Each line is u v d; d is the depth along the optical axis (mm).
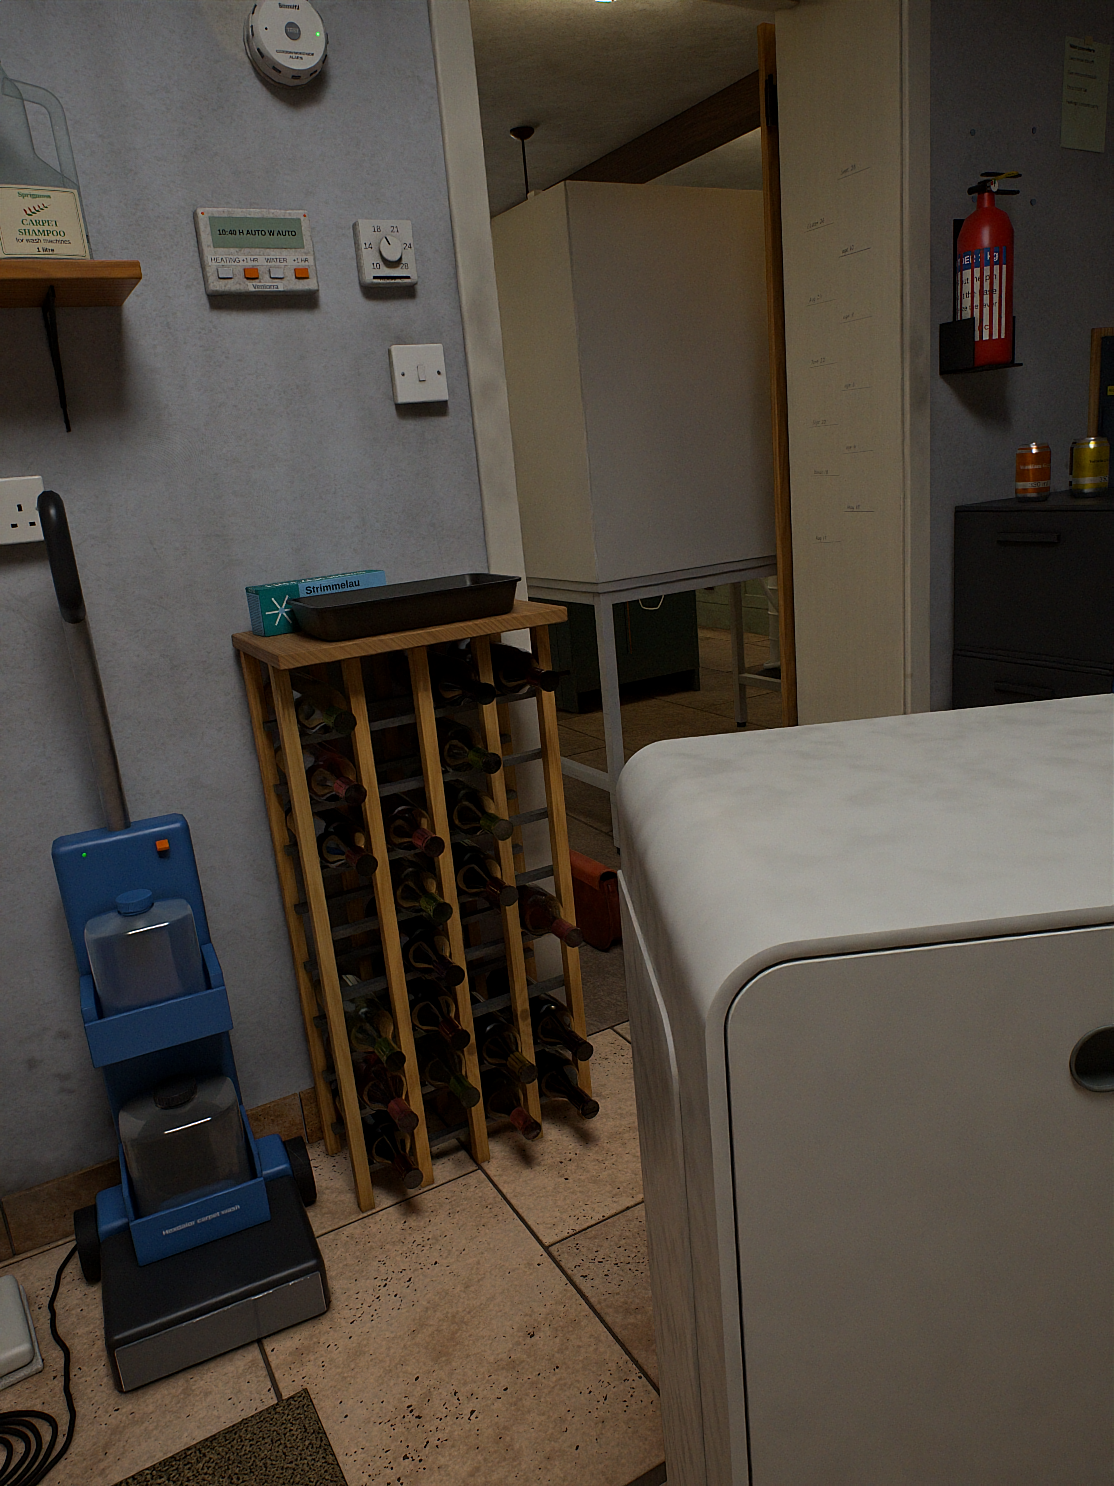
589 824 3300
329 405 1625
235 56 1472
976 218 2086
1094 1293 550
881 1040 503
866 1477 572
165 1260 1455
